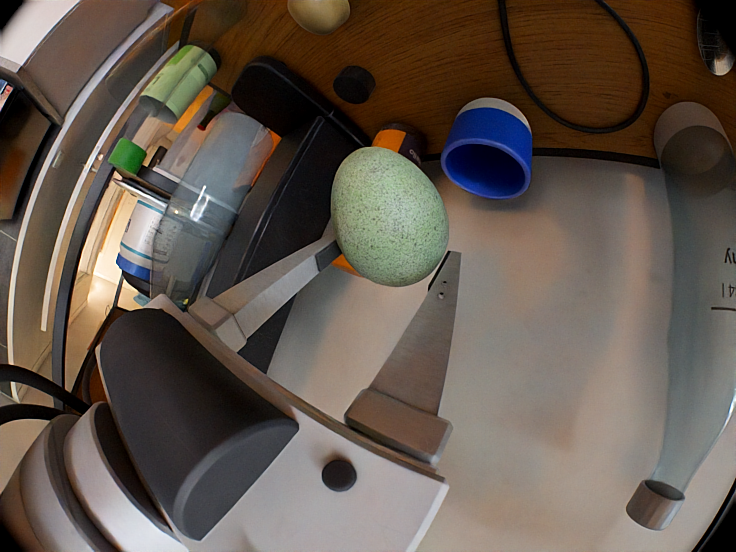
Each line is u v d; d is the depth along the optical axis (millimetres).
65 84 308
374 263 113
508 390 185
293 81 226
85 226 198
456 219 284
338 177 105
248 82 233
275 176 278
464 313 240
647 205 128
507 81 149
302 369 373
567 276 180
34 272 598
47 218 625
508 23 96
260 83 232
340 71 207
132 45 552
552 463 130
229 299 105
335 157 298
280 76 216
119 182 242
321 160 287
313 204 293
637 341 117
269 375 428
